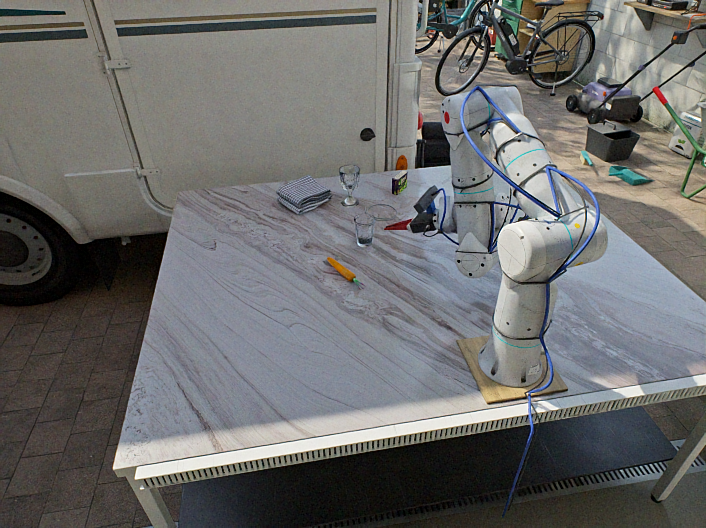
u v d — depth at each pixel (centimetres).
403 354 128.8
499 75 592.4
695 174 369.4
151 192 216.7
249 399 118.0
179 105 196.8
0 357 230.5
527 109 492.8
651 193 346.9
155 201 219.6
